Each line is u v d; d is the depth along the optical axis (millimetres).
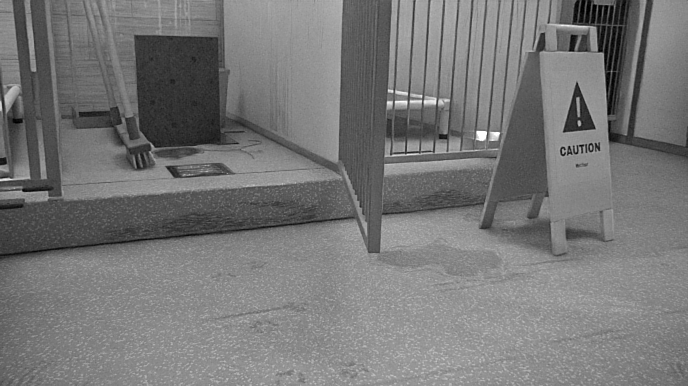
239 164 1960
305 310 1219
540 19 2145
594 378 1000
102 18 1814
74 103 2638
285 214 1755
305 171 1885
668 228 1843
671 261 1559
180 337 1096
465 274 1432
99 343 1067
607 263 1531
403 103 2451
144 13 2900
